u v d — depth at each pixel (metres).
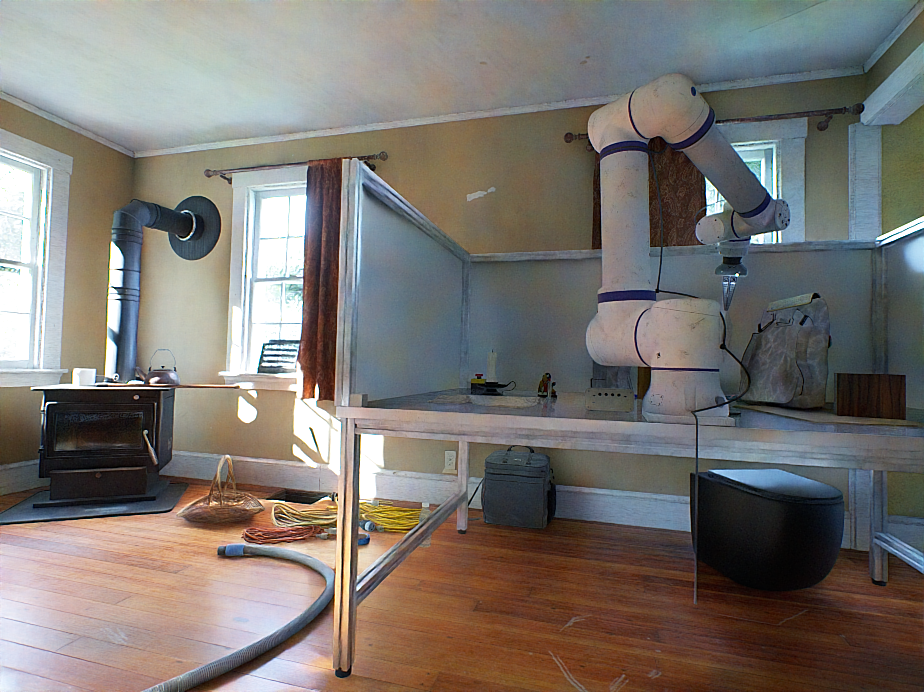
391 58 2.618
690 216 2.705
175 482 3.471
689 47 2.468
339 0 2.206
